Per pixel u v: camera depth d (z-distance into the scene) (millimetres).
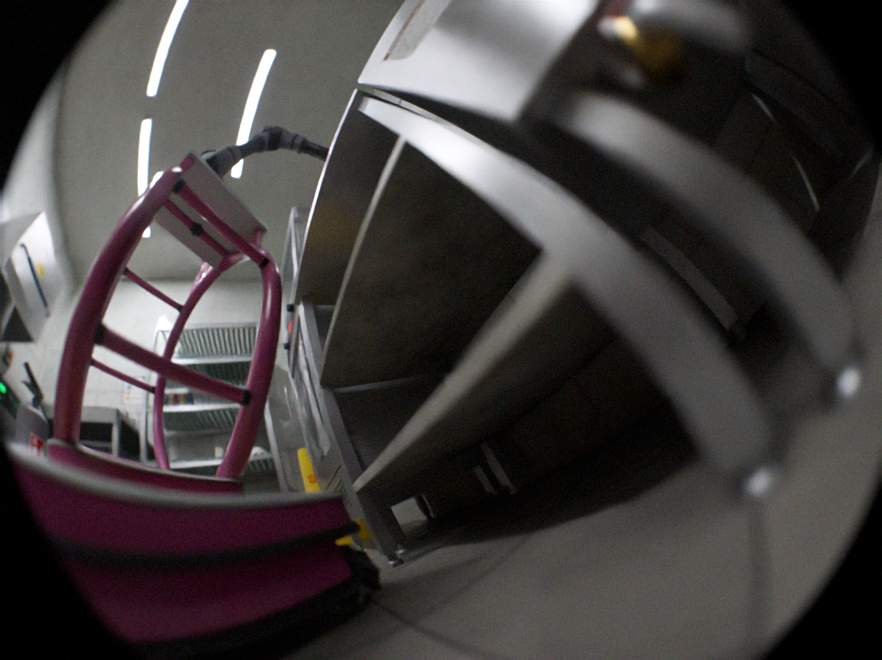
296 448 1676
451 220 466
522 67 144
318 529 239
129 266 1364
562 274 163
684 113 210
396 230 426
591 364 610
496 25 154
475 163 216
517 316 191
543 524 304
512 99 156
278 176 1919
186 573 68
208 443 1272
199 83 859
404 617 166
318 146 946
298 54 1174
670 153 104
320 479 905
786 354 120
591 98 136
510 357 220
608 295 139
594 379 602
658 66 77
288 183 2026
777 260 63
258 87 1191
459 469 741
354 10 1052
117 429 525
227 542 125
